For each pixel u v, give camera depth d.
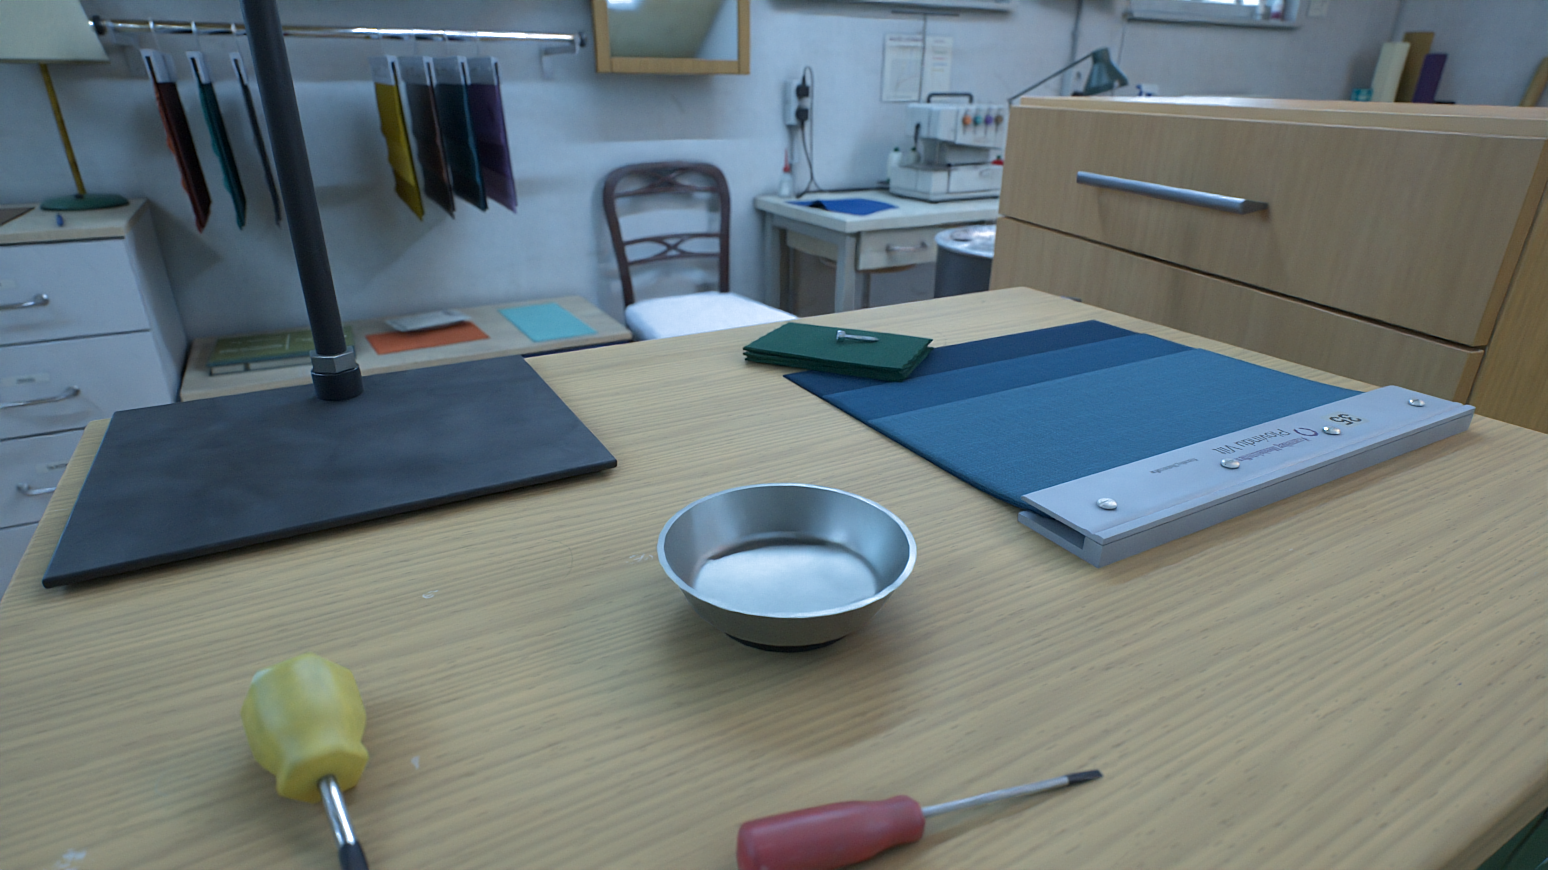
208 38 1.933
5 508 1.680
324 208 2.167
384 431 0.546
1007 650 0.359
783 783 0.290
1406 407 0.585
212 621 0.373
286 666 0.296
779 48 2.622
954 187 2.648
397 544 0.435
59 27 1.651
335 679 0.301
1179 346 0.762
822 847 0.250
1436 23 4.012
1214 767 0.299
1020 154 1.347
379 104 2.027
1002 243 1.425
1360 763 0.301
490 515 0.464
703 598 0.332
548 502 0.479
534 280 2.500
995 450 0.541
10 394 1.620
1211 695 0.334
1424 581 0.411
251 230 2.105
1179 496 0.456
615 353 0.736
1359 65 4.132
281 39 0.517
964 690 0.335
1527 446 0.565
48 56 1.639
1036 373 0.688
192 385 1.802
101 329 1.654
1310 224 0.867
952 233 2.325
